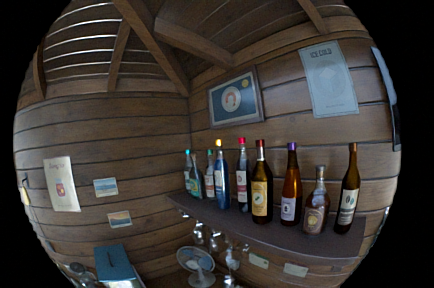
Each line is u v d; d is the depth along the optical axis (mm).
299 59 505
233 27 599
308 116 520
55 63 455
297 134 567
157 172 1030
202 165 1104
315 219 359
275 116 649
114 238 800
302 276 472
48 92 562
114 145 873
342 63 352
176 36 608
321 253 266
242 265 840
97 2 302
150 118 1021
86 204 721
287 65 555
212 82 947
